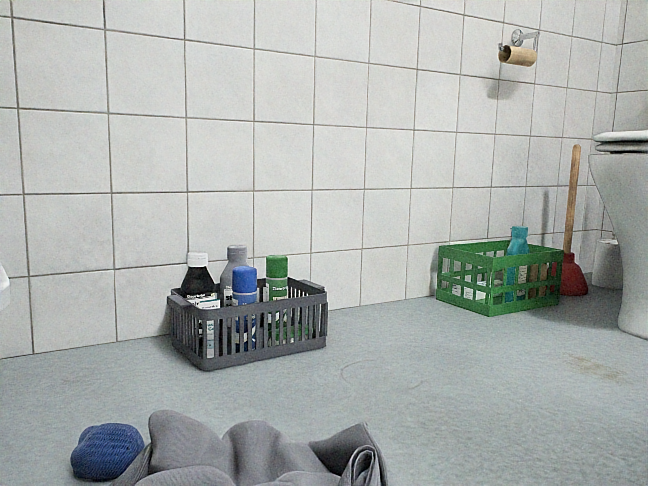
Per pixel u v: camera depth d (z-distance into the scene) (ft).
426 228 5.050
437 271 5.203
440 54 4.827
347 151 4.489
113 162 3.587
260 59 3.993
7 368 3.294
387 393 3.069
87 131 3.481
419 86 4.764
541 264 4.811
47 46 3.302
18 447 2.438
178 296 3.515
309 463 2.014
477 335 4.100
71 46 3.367
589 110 5.987
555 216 5.967
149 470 1.997
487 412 2.873
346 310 4.666
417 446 2.521
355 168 4.554
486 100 5.190
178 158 3.798
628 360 3.670
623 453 2.510
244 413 2.796
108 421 2.684
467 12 4.911
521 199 5.648
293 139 4.224
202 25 3.745
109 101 3.520
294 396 3.003
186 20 3.687
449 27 4.833
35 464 2.312
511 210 5.597
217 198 3.984
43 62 3.304
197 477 1.838
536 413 2.876
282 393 3.037
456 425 2.726
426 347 3.817
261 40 3.974
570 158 5.947
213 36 3.794
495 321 4.459
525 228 4.804
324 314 3.721
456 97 4.997
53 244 3.480
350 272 4.688
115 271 3.699
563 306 4.961
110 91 3.514
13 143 3.287
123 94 3.556
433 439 2.587
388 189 4.769
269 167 4.156
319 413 2.815
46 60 3.310
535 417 2.832
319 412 2.826
